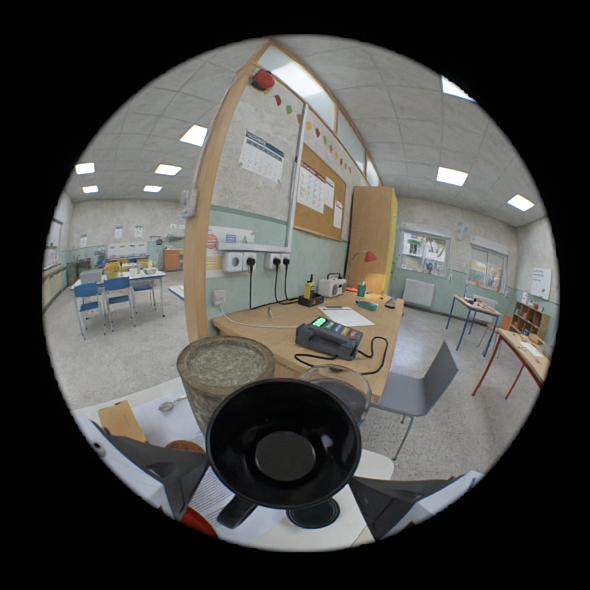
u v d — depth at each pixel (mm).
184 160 2568
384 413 1075
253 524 94
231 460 78
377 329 799
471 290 3245
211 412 185
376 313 1045
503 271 2624
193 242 612
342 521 108
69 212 1463
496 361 1461
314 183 1142
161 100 657
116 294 2668
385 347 627
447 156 1515
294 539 67
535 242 1155
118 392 731
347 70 640
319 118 998
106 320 1596
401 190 3517
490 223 2588
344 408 96
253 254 812
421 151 1728
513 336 714
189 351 243
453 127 853
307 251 1284
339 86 924
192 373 209
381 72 537
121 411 182
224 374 222
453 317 3599
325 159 1217
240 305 872
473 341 2237
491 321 2851
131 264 3287
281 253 1053
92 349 948
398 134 1548
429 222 3664
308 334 577
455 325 3084
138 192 3657
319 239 1393
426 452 633
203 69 447
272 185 857
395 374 941
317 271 1471
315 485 70
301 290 1325
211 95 953
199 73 489
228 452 81
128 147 1268
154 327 1866
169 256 5755
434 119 919
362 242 1802
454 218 3237
